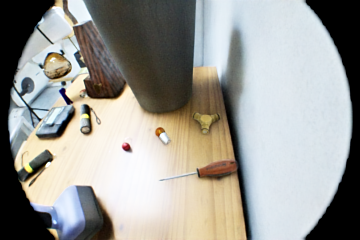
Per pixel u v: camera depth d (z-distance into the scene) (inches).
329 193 3.33
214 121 14.23
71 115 16.46
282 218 5.73
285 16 5.33
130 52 9.87
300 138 4.97
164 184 10.61
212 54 32.85
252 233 8.97
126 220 9.12
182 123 14.41
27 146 14.04
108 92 17.53
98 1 7.19
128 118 15.54
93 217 7.83
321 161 3.88
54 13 12.95
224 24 18.03
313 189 4.10
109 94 17.69
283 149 6.10
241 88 12.23
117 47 9.74
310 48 4.19
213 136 13.07
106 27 8.59
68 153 13.09
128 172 11.46
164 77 12.03
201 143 12.69
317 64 3.97
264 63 7.79
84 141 13.93
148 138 13.54
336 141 3.32
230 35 15.26
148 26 8.65
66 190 8.06
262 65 8.06
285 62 5.78
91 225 7.48
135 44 9.37
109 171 11.62
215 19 25.70
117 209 9.62
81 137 14.31
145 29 8.73
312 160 4.29
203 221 8.79
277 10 5.86
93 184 10.94
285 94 5.93
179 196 9.96
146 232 8.59
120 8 7.49
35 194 10.36
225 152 11.92
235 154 14.35
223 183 10.29
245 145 11.36
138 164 11.86
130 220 9.11
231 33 14.77
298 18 4.52
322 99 3.88
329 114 3.61
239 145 13.00
